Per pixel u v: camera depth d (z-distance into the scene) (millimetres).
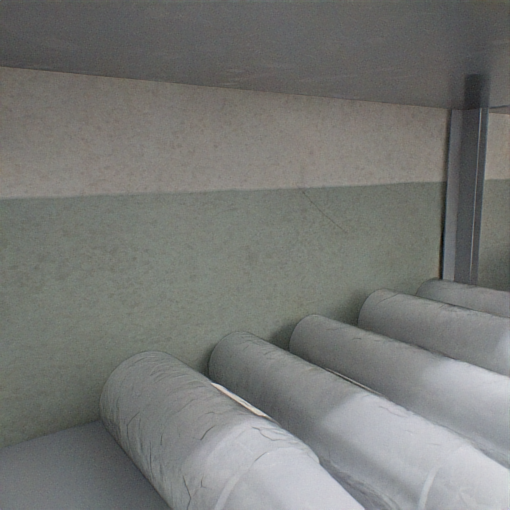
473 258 874
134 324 561
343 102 691
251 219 631
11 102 459
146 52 397
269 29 340
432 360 500
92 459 463
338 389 432
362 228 749
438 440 348
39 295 498
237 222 620
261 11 302
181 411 372
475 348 559
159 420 380
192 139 569
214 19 316
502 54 427
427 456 340
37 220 487
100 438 500
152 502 401
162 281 573
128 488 419
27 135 471
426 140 805
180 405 380
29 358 501
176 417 370
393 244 795
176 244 576
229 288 627
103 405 455
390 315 667
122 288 546
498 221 962
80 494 412
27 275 489
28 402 506
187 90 557
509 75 524
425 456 340
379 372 523
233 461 309
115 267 538
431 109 801
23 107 465
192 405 376
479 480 316
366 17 317
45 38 352
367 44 385
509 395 424
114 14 302
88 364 537
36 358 505
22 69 460
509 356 526
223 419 352
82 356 532
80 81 491
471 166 832
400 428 370
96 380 545
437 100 702
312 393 441
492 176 928
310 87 575
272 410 472
